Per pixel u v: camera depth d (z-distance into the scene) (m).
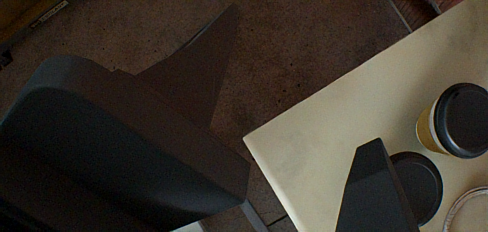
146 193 0.057
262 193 1.330
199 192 0.055
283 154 0.460
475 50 0.458
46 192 0.054
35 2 1.315
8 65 1.441
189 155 0.052
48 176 0.055
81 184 0.058
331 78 1.355
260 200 1.328
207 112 0.082
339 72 1.355
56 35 1.439
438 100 0.361
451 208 0.438
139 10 1.425
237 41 1.389
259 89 1.366
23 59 1.439
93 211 0.058
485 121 0.346
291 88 1.360
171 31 1.408
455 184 0.443
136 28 1.418
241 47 1.386
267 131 0.464
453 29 0.462
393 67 0.462
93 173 0.055
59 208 0.055
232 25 0.113
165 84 0.077
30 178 0.053
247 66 1.377
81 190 0.058
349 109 0.460
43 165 0.055
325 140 0.459
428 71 0.459
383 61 0.464
